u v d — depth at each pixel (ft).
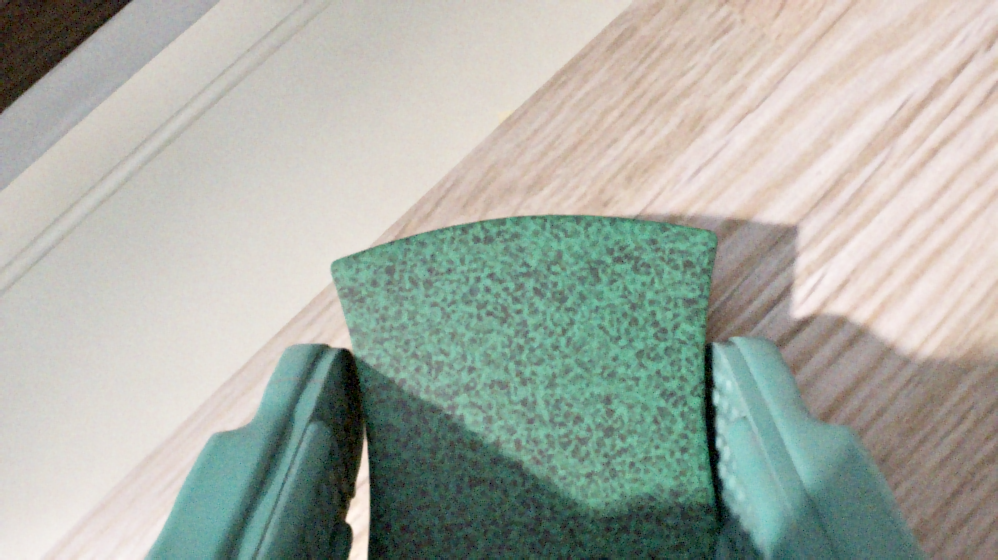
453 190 0.492
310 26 0.549
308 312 0.478
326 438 0.321
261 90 0.538
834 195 0.472
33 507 0.471
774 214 0.471
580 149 0.493
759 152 0.483
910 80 0.488
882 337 0.446
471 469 0.358
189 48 0.552
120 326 0.499
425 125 0.520
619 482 0.351
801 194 0.473
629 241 0.381
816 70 0.495
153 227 0.516
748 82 0.496
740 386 0.331
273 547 0.261
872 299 0.452
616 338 0.369
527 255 0.383
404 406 0.368
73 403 0.487
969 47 0.491
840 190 0.472
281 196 0.515
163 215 0.518
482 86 0.525
